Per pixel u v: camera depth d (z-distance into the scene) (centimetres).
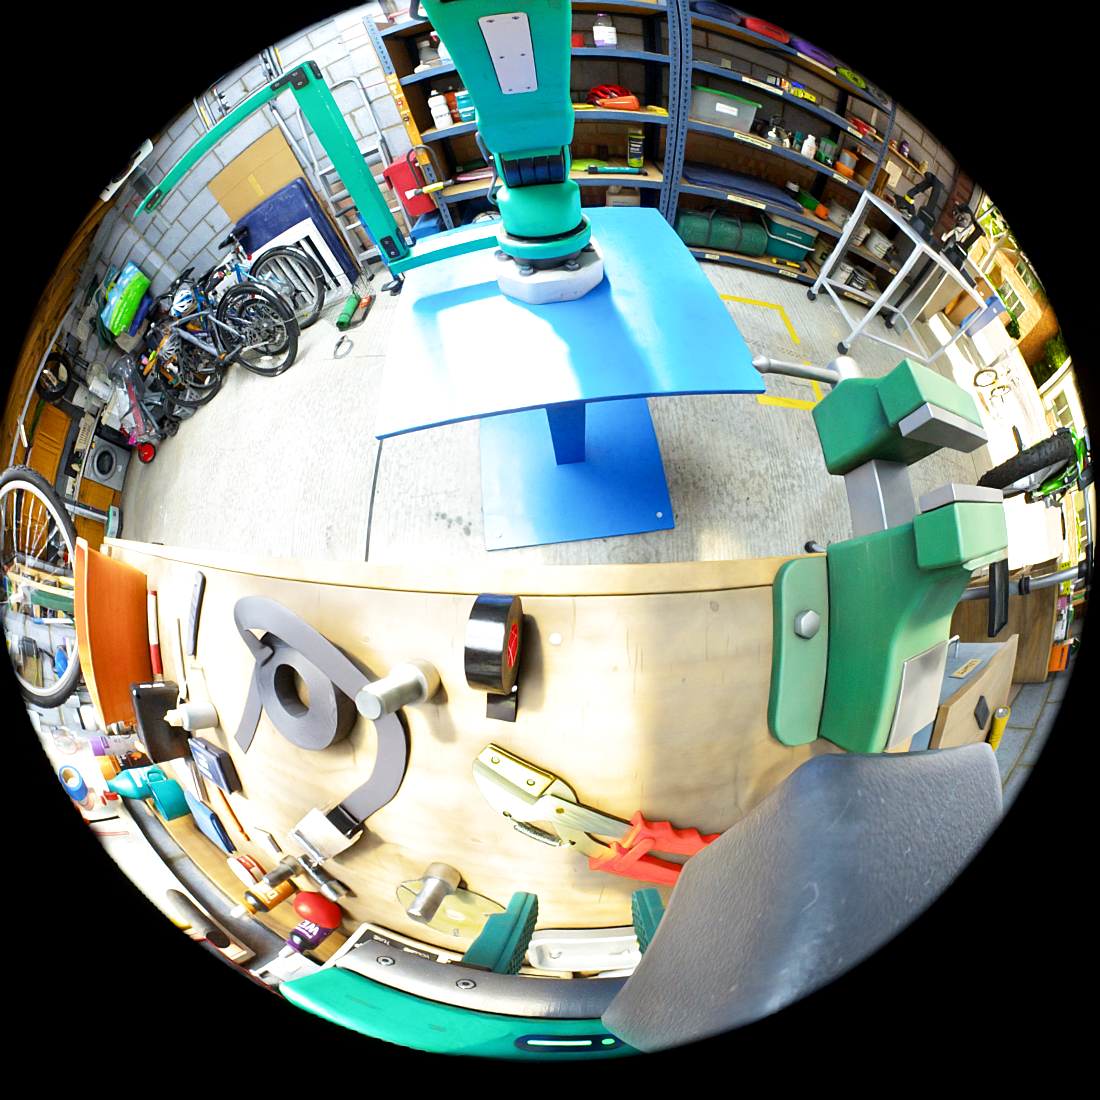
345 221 117.1
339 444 132.4
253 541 128.5
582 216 34.3
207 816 15.0
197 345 116.9
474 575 21.3
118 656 16.1
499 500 116.0
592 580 20.5
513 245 34.1
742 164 83.3
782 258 123.5
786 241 108.1
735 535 105.5
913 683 8.6
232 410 155.9
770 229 107.0
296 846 16.4
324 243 119.4
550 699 19.1
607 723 18.3
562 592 20.5
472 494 119.2
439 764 18.6
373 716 13.7
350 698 19.5
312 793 18.3
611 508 111.1
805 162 47.8
